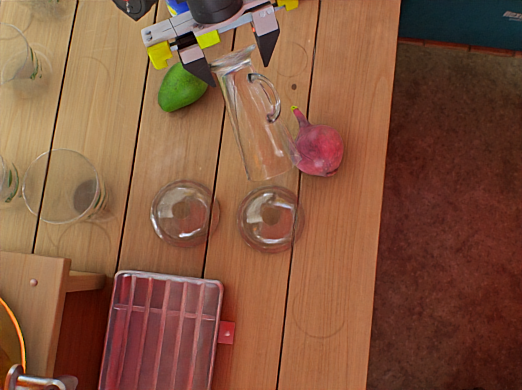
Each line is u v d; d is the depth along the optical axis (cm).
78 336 73.2
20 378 50.0
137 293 73.4
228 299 73.7
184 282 71.1
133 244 74.9
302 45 78.7
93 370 72.5
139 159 76.5
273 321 73.2
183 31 52.2
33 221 75.4
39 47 78.9
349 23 79.2
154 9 79.7
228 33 79.1
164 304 70.7
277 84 77.9
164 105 74.5
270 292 73.8
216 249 74.7
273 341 72.9
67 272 57.2
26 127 77.3
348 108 77.4
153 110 77.5
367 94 77.6
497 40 128.4
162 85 73.8
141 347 69.9
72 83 78.2
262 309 73.5
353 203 75.5
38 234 75.1
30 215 75.5
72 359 72.8
